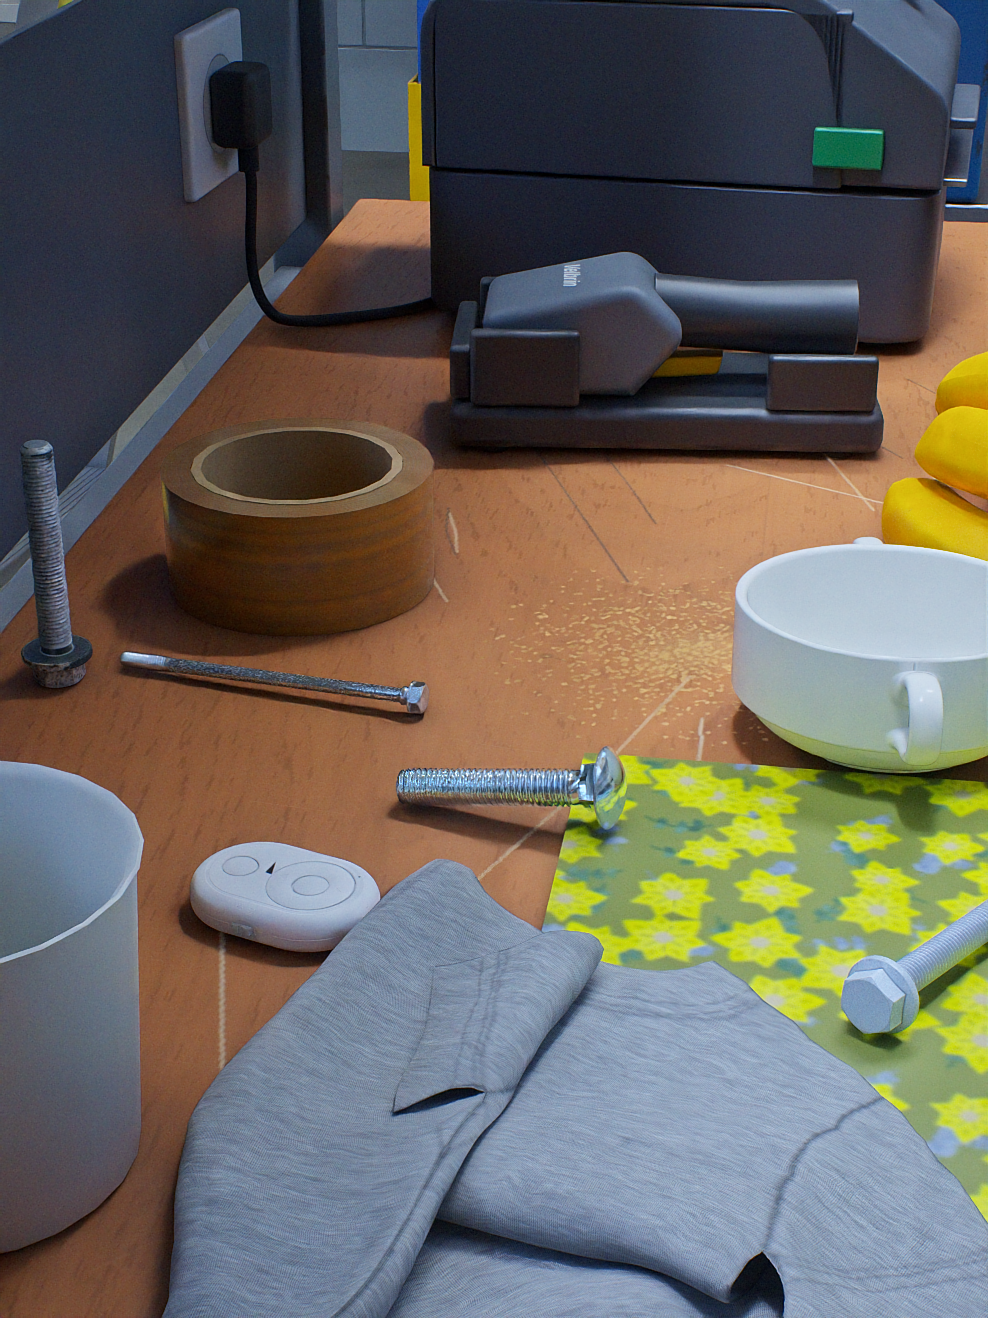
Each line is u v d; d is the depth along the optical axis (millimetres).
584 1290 476
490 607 842
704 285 987
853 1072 567
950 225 1347
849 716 688
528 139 1105
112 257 988
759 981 608
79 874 551
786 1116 546
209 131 1100
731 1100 554
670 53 1070
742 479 962
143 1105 565
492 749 738
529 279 1006
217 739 745
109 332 991
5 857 559
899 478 963
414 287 1228
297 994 583
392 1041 578
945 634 770
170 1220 525
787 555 762
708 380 1011
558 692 777
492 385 973
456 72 1098
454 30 1089
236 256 1199
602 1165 509
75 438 955
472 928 621
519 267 1137
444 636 818
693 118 1081
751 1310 488
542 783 680
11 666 796
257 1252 488
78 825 545
